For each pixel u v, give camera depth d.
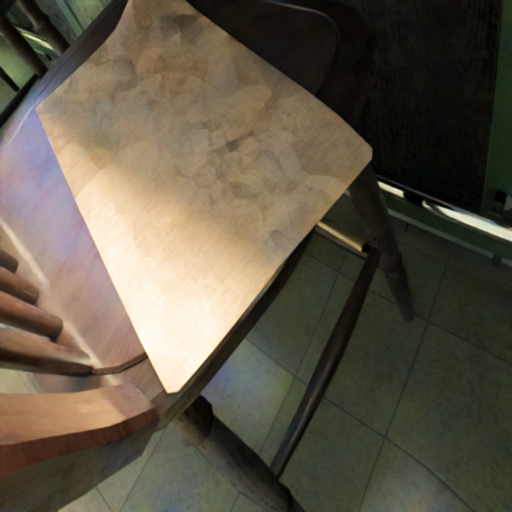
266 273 0.309
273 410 0.823
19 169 0.486
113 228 0.384
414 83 0.612
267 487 0.471
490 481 0.644
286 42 0.437
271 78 0.413
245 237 0.329
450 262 0.851
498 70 0.499
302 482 0.729
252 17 0.481
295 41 0.433
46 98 0.544
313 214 0.324
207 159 0.388
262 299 0.313
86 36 0.602
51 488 0.170
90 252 0.380
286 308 0.930
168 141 0.419
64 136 0.486
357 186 0.534
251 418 0.829
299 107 0.380
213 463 0.399
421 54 0.571
